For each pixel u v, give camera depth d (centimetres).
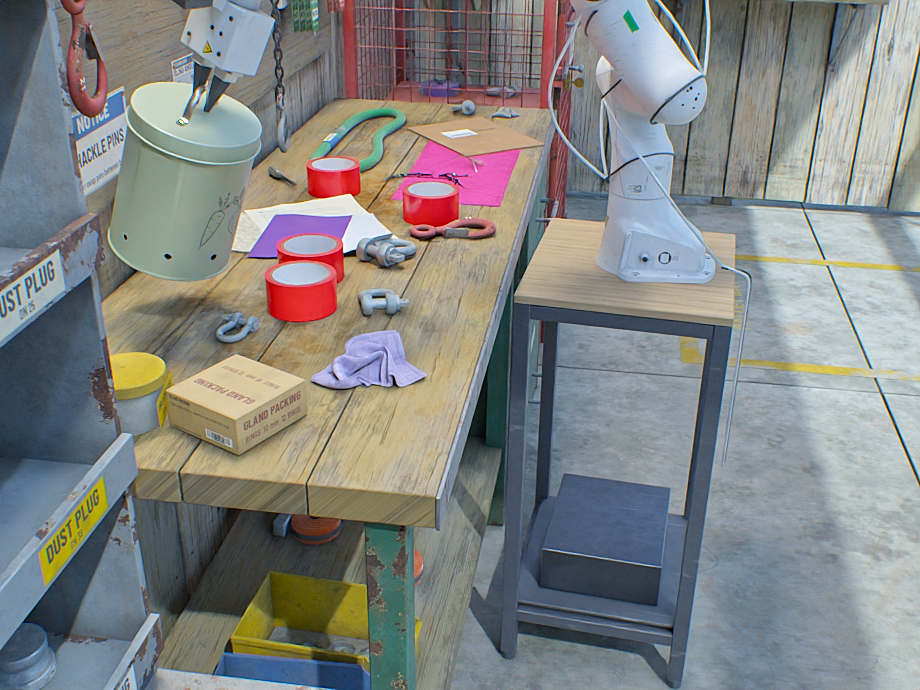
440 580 206.8
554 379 232.5
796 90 459.3
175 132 132.8
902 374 339.4
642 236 187.7
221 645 189.3
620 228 188.9
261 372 129.5
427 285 167.7
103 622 115.4
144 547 187.6
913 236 456.4
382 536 121.2
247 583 204.9
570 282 188.0
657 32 172.0
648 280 188.8
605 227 193.5
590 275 191.1
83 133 147.5
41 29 86.2
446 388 137.2
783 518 267.2
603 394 323.9
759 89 461.3
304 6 225.4
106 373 100.6
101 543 110.3
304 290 152.3
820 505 272.7
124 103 159.0
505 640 217.9
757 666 219.7
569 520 222.1
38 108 89.3
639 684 214.4
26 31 86.4
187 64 180.9
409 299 162.6
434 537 219.2
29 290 83.6
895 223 471.2
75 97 136.6
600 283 187.8
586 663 219.5
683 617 205.0
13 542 94.3
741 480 282.5
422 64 412.4
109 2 152.2
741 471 286.5
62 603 115.0
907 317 379.8
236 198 142.4
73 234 89.8
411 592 128.0
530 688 212.9
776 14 446.6
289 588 188.2
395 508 116.7
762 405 319.6
